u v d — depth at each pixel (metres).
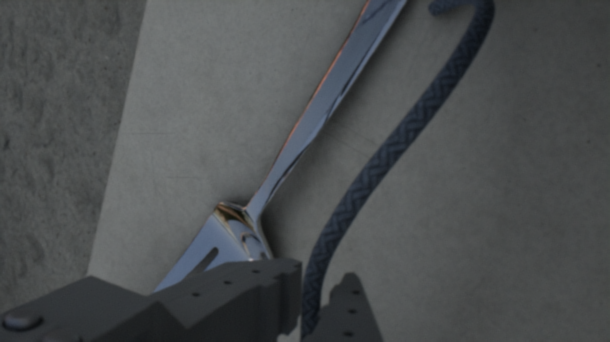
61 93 1.760
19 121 2.025
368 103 0.174
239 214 0.216
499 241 0.139
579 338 0.120
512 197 0.135
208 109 0.237
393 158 0.097
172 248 0.266
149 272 0.282
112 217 0.305
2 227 2.262
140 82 0.274
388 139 0.098
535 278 0.130
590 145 0.117
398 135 0.096
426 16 0.153
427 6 0.153
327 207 0.191
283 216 0.208
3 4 2.047
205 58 0.236
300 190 0.201
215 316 0.102
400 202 0.166
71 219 1.788
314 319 0.112
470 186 0.146
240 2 0.216
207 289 0.113
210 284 0.115
